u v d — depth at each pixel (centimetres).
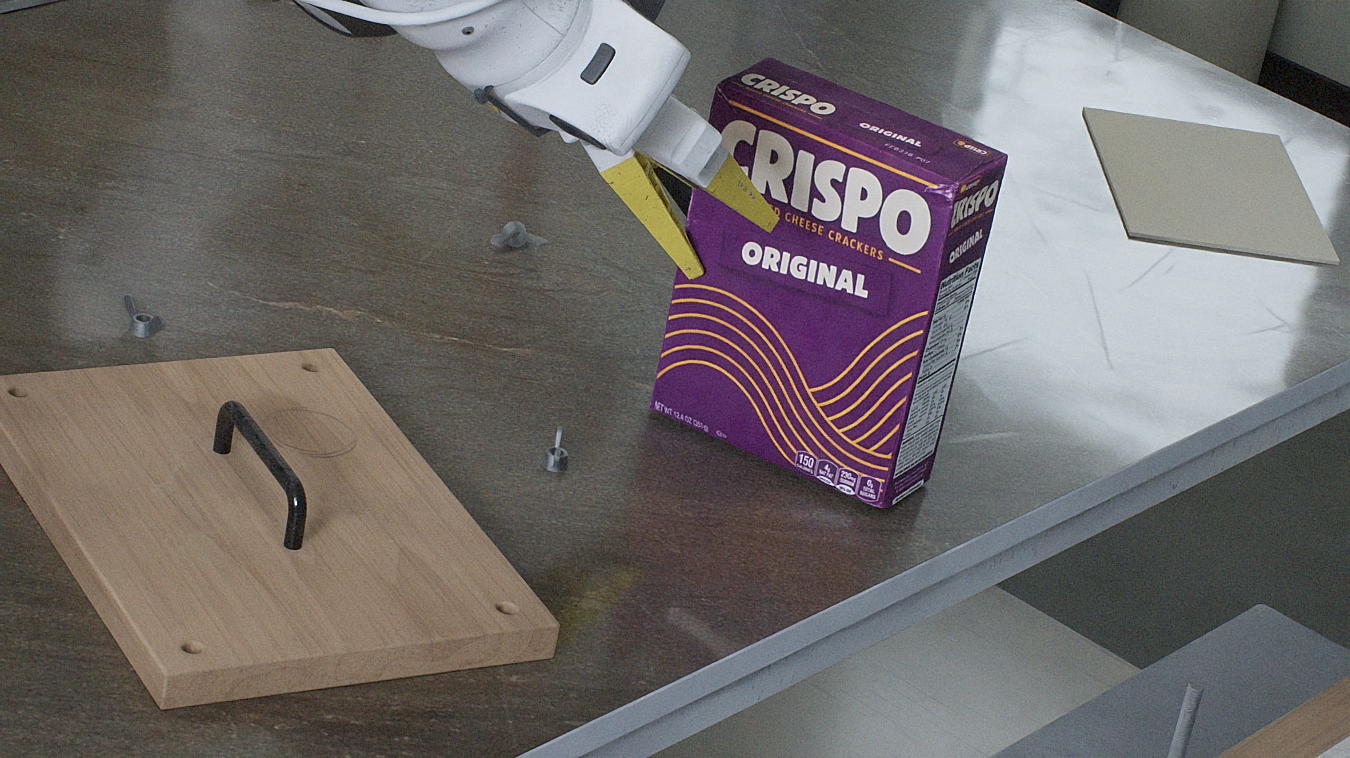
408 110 250.9
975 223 208.2
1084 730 190.7
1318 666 200.9
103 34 252.9
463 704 187.7
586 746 189.1
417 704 186.9
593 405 218.4
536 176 245.3
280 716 183.7
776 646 200.0
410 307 225.3
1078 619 355.3
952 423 224.7
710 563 204.6
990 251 247.8
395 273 229.0
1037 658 301.9
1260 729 185.9
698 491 211.6
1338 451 397.2
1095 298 244.3
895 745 286.4
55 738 178.6
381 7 178.7
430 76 256.7
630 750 194.8
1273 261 254.8
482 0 177.8
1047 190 258.5
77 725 179.9
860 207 206.7
